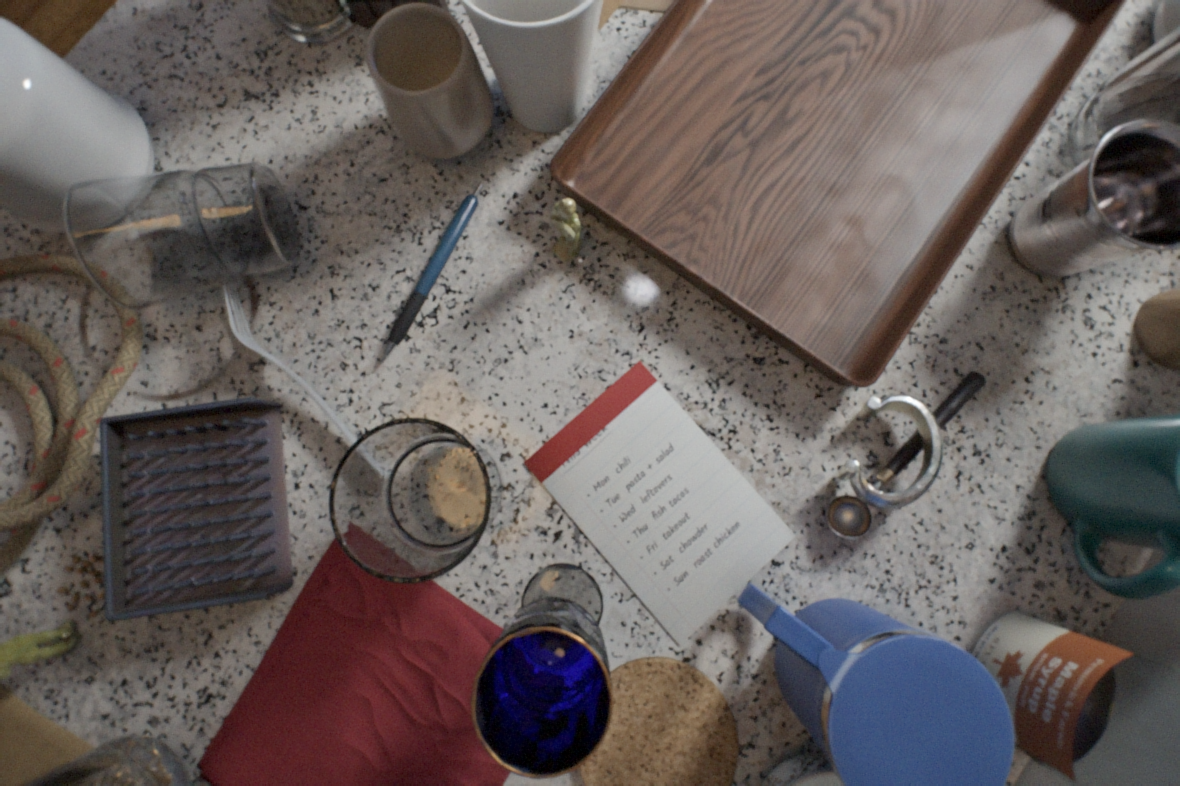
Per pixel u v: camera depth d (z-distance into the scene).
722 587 0.390
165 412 0.372
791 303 0.413
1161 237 0.357
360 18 0.433
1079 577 0.392
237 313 0.398
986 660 0.363
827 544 0.395
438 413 0.406
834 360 0.408
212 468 0.391
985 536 0.396
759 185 0.424
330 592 0.385
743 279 0.415
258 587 0.384
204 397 0.407
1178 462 0.308
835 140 0.429
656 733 0.374
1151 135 0.346
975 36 0.440
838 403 0.408
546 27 0.305
